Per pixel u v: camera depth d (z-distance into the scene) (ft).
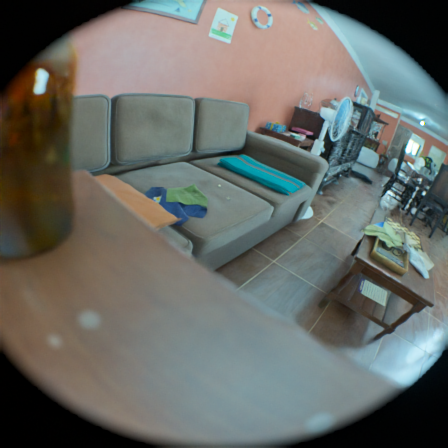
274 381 0.266
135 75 3.194
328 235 5.760
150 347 0.287
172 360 0.276
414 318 3.455
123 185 2.306
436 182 6.693
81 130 2.471
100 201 0.582
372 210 8.322
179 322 0.339
